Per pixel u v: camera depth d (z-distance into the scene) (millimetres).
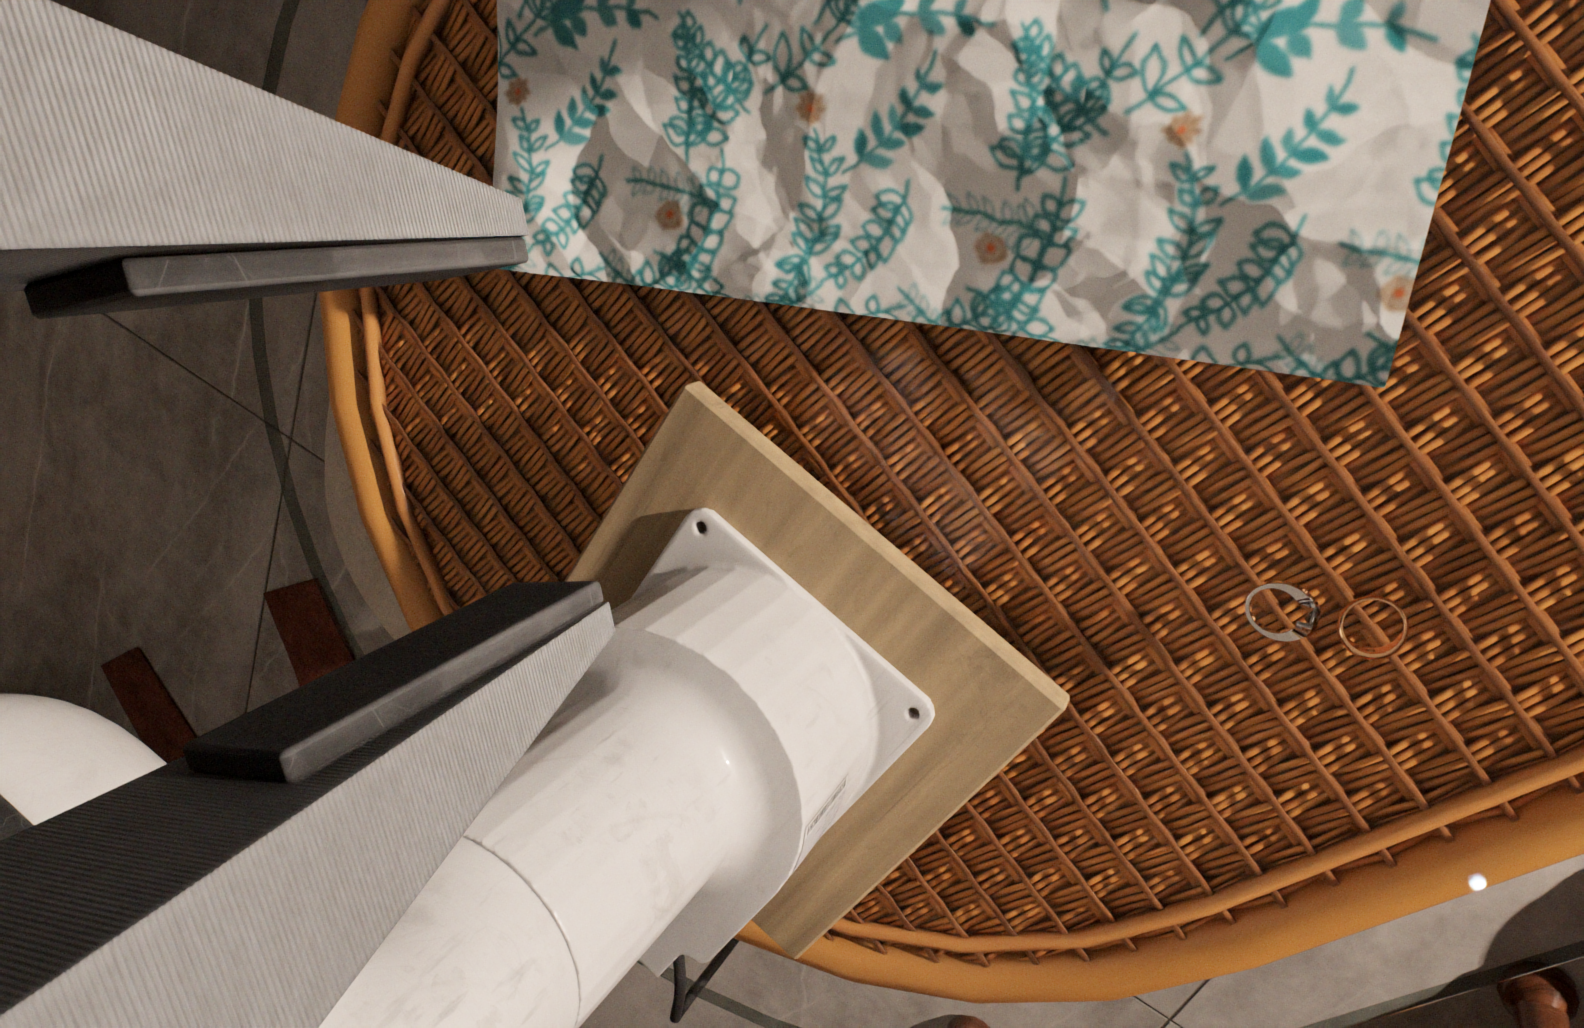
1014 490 395
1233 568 368
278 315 1210
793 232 380
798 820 355
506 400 479
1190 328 333
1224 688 385
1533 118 294
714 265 397
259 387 1261
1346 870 386
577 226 413
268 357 1238
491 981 250
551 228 416
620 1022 1347
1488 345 316
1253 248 319
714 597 388
